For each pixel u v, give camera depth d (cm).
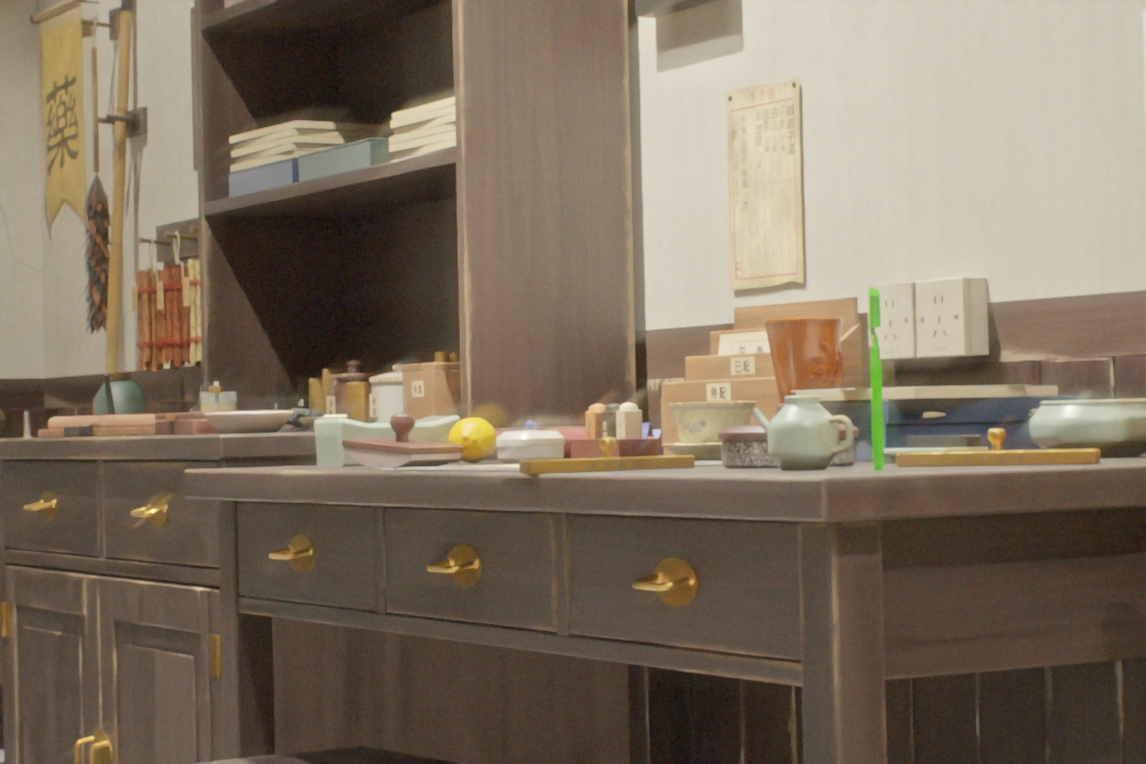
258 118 418.6
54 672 375.8
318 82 423.9
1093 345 273.5
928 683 298.6
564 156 344.2
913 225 299.7
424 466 285.6
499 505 242.6
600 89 347.2
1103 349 272.2
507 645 248.9
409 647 331.6
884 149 304.3
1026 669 283.6
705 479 212.2
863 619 203.5
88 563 363.9
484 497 245.2
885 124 304.1
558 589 240.2
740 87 330.1
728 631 215.8
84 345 542.7
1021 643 212.9
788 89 320.2
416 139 358.2
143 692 344.9
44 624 380.3
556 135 343.7
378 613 273.4
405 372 368.7
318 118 423.8
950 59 293.5
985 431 262.8
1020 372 283.8
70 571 373.7
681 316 342.9
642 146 350.7
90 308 518.4
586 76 346.1
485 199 338.3
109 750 355.4
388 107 410.0
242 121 417.3
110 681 355.1
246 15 400.0
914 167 299.4
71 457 365.0
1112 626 217.7
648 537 226.5
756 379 298.2
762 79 325.8
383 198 389.5
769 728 326.5
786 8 321.1
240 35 417.4
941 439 242.9
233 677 306.3
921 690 299.8
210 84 414.8
